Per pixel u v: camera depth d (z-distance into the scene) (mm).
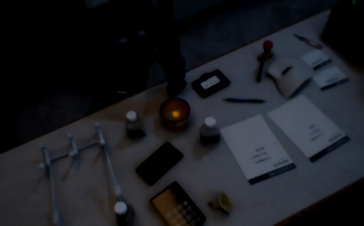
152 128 1132
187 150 1068
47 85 2566
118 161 1082
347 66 1155
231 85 1182
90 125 1175
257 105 1122
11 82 2380
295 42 1246
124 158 1085
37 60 2328
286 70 1183
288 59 1156
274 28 2549
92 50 1314
